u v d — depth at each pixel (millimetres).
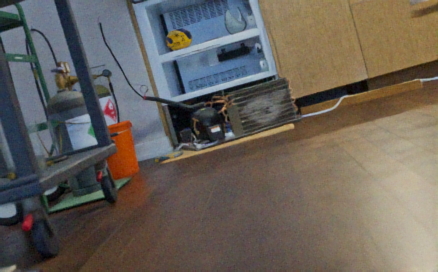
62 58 3581
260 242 1164
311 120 3156
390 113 2541
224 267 1071
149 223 1650
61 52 3578
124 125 2968
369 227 1066
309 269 940
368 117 2615
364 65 3498
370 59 3492
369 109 2910
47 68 3594
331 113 3226
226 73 4124
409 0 3441
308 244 1067
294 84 3537
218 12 4146
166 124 3625
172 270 1143
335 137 2291
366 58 3493
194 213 1614
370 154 1749
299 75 3529
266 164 2107
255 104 3220
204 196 1825
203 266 1112
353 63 3501
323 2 3474
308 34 3500
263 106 3225
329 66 3512
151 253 1316
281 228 1222
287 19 3499
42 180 1499
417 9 3444
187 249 1265
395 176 1393
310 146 2240
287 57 3522
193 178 2264
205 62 4125
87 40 3560
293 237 1136
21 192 1482
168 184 2291
